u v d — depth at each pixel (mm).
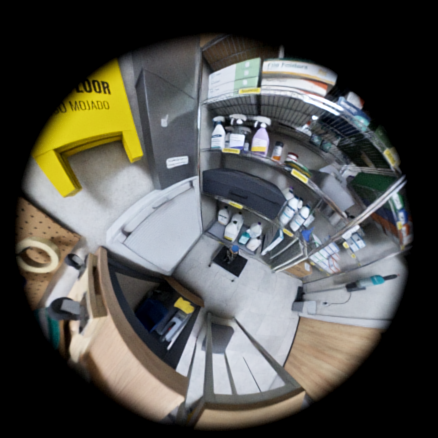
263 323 377
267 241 819
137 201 239
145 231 259
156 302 399
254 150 241
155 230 314
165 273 495
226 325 369
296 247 448
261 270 881
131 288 268
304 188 340
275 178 503
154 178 237
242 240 873
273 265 715
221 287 764
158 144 118
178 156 229
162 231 362
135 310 258
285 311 398
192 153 274
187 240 637
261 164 486
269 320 385
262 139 163
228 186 464
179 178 323
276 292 638
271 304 539
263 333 272
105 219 107
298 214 324
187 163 299
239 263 738
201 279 815
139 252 249
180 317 370
